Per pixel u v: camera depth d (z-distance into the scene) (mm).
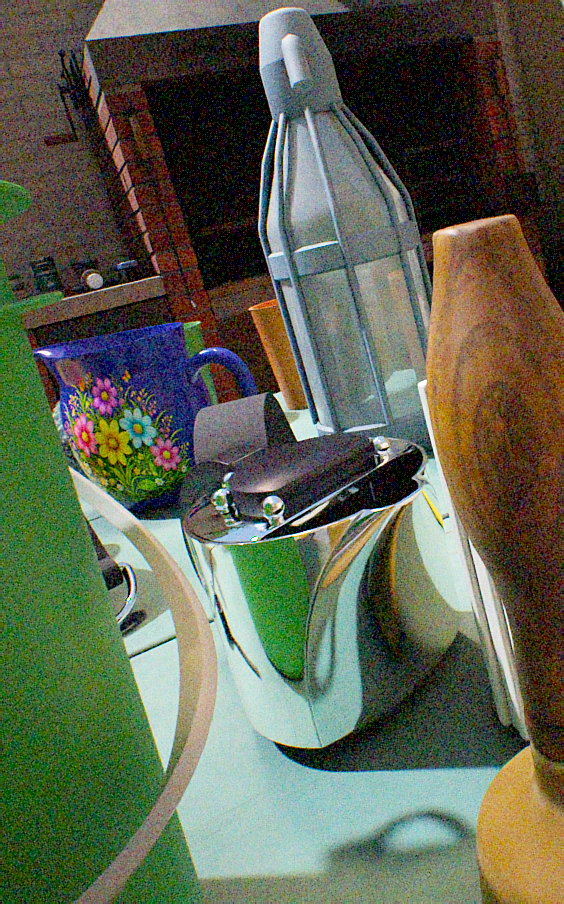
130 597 358
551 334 104
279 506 222
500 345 102
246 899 193
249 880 199
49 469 124
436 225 3315
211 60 2260
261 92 2980
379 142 3232
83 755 115
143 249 2419
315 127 465
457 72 2803
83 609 125
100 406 484
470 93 2763
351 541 214
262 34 471
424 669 251
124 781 126
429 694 256
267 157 493
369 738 242
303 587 215
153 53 2186
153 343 493
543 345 103
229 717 270
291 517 225
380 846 200
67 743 111
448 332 106
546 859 121
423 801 211
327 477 242
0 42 2643
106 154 2512
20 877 99
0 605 102
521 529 107
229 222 2403
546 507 106
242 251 3014
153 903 127
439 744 232
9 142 2687
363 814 212
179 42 2214
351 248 464
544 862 120
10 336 121
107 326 2212
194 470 283
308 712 226
